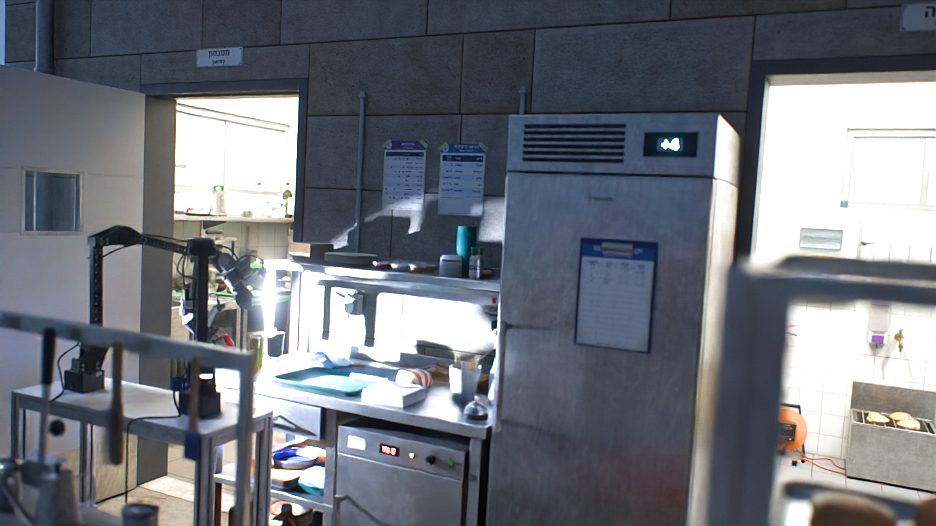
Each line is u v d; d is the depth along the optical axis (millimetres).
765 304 625
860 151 5168
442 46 3108
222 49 3635
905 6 2367
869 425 4729
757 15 2570
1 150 3197
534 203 2258
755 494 635
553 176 2228
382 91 3246
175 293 5189
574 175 2201
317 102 3402
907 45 2374
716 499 641
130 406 2395
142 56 3884
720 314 633
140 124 3820
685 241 2066
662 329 2104
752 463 635
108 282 3726
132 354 3891
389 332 3283
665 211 2086
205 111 5621
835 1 2458
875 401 5094
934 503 956
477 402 2462
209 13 3666
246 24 3566
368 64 3272
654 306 2111
